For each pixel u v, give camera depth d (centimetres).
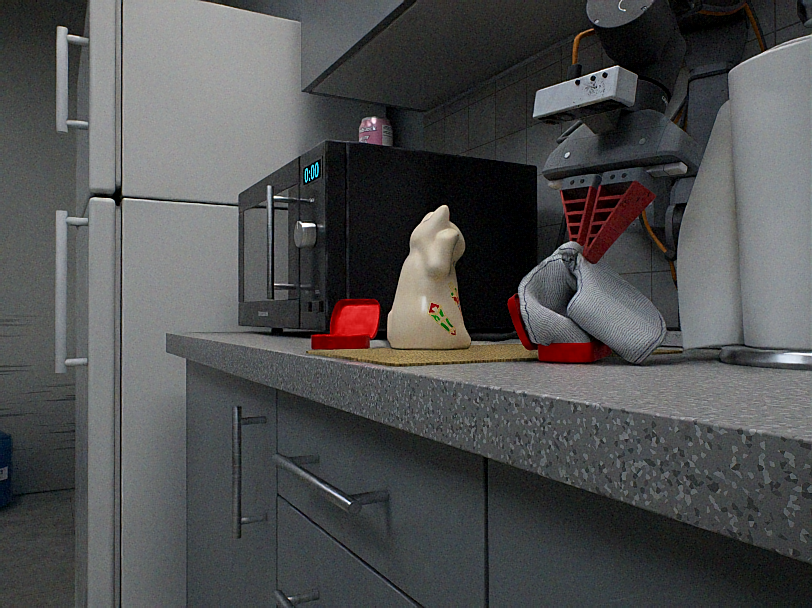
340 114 164.0
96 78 137.6
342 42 127.3
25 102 347.2
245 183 152.3
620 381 37.7
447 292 66.1
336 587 64.7
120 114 140.8
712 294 55.0
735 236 55.4
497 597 41.6
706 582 28.4
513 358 53.5
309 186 98.7
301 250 101.7
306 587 72.2
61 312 136.9
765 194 48.5
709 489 23.8
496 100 137.1
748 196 50.1
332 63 131.8
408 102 155.7
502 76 135.3
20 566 245.6
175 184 144.9
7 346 341.8
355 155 94.9
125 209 139.9
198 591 123.7
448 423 39.3
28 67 348.1
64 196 355.3
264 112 154.7
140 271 141.2
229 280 150.2
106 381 137.7
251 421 84.6
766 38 85.5
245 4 316.6
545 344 51.8
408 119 172.5
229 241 150.4
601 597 33.8
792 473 21.1
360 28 120.0
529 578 38.8
